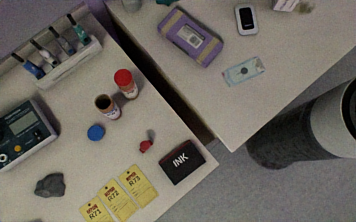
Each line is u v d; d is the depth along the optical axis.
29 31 0.849
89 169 0.851
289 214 1.710
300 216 1.710
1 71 0.877
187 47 0.892
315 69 0.929
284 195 1.730
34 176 0.843
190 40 0.895
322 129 0.955
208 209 1.702
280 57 0.933
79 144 0.863
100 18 1.037
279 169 1.757
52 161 0.852
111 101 0.738
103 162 0.856
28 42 0.866
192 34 0.899
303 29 0.954
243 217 1.699
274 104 0.903
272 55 0.934
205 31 0.904
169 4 0.950
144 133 0.875
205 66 0.899
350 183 1.754
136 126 0.878
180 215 1.692
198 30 0.903
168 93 1.132
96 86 0.898
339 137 0.885
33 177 0.842
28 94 0.887
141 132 0.875
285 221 1.702
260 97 0.906
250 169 1.752
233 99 0.903
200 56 0.886
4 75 0.896
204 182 1.730
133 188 0.843
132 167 0.854
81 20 0.938
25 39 0.864
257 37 0.944
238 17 0.944
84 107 0.885
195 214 1.695
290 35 0.949
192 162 0.846
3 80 0.893
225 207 1.707
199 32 0.902
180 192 0.846
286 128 1.247
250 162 1.760
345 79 1.877
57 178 0.827
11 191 0.833
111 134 0.872
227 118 0.891
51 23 0.880
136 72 0.910
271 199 1.723
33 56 0.910
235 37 0.942
